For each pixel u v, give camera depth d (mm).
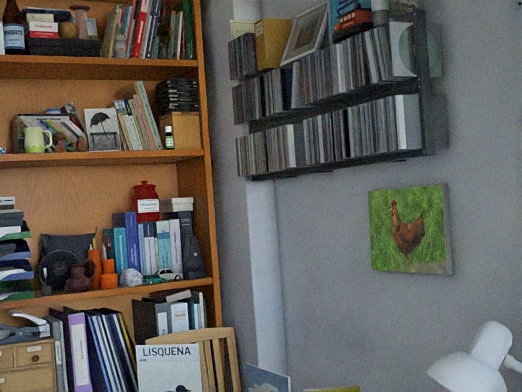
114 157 2485
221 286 2763
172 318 2574
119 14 2570
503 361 1417
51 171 2662
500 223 1664
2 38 2346
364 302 2146
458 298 1799
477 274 1737
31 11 2407
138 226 2630
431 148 1743
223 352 2635
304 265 2432
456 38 1751
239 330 2648
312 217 2370
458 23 1742
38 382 2358
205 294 2697
